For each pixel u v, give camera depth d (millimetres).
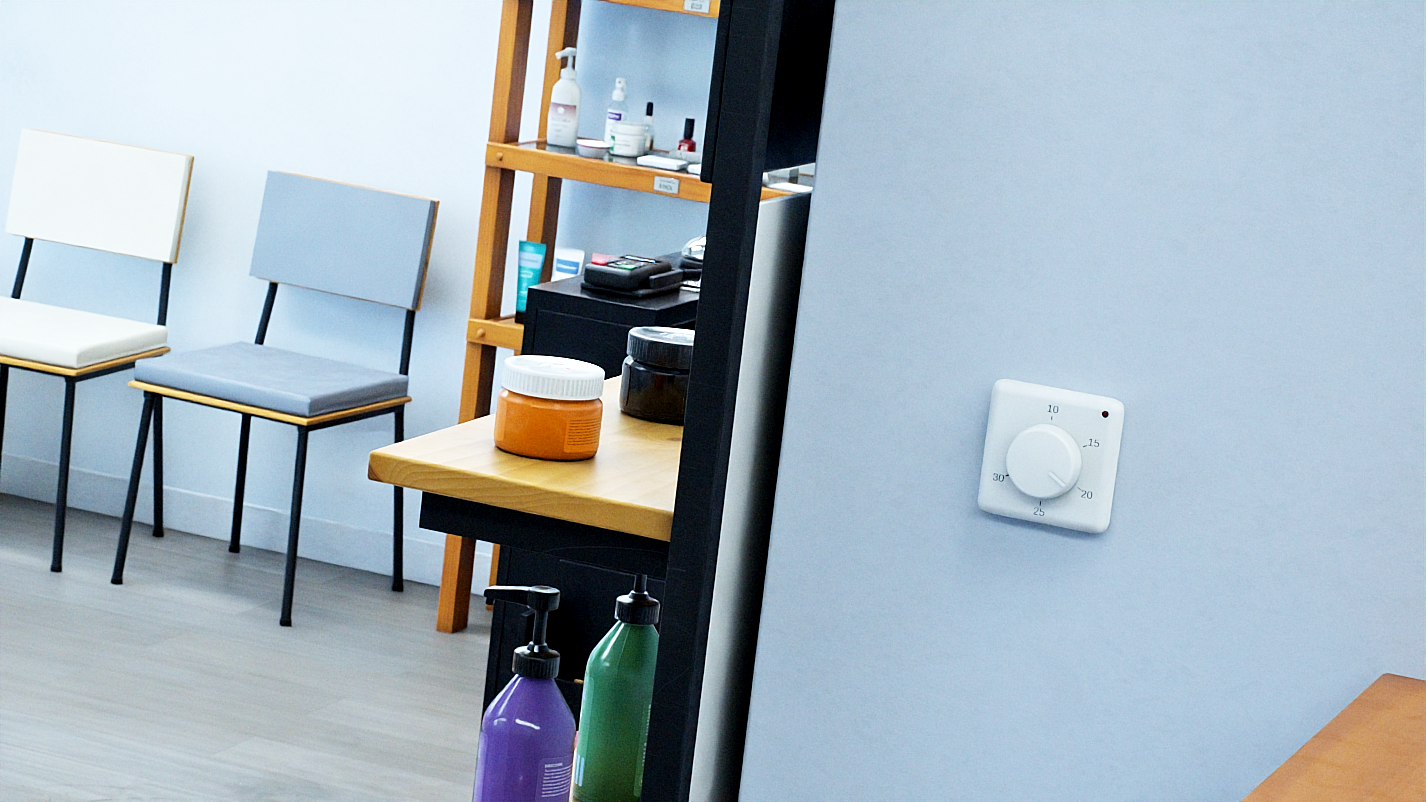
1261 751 2306
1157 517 2312
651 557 2417
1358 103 2233
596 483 2439
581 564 5520
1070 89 2299
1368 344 2249
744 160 2323
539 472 2452
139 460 7705
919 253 2349
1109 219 2300
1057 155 2307
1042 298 2322
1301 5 2239
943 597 2371
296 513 7548
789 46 2418
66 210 8115
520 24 7455
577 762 2739
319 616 7677
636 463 2516
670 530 2384
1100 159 2297
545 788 2539
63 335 7834
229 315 8162
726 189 2330
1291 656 2291
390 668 7348
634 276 5501
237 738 6762
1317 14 2236
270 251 7955
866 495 2382
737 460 2393
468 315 7945
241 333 8156
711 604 2390
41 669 7055
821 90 2487
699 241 5856
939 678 2379
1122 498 2319
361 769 6663
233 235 8133
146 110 8176
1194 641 2313
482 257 7527
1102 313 2309
